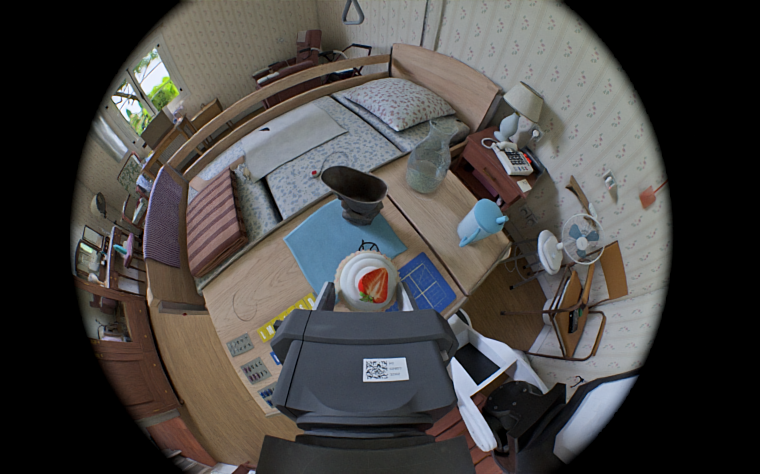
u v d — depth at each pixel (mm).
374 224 395
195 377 665
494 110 685
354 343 78
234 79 1215
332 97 1025
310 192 682
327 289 147
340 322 91
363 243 381
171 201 540
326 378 57
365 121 914
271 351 292
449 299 340
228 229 541
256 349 290
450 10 346
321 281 350
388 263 172
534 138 607
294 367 60
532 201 876
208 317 923
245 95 1555
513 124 614
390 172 451
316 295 342
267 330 290
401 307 144
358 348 76
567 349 410
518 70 412
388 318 95
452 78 743
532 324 937
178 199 605
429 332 82
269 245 377
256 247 374
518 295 1037
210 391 648
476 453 208
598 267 439
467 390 212
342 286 162
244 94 1530
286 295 339
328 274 356
